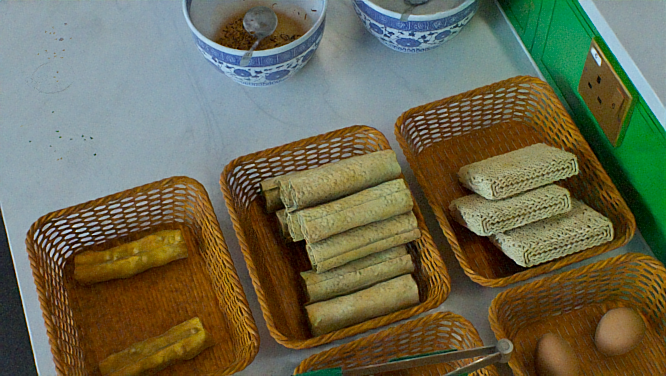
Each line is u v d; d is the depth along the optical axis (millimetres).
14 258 1204
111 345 1139
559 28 1255
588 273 1129
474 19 1396
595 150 1255
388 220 1148
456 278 1184
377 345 1140
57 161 1276
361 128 1231
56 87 1339
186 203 1206
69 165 1273
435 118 1258
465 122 1280
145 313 1159
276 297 1161
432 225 1222
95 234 1220
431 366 1122
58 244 1187
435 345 1140
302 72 1350
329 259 1127
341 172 1150
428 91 1331
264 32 1365
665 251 1168
